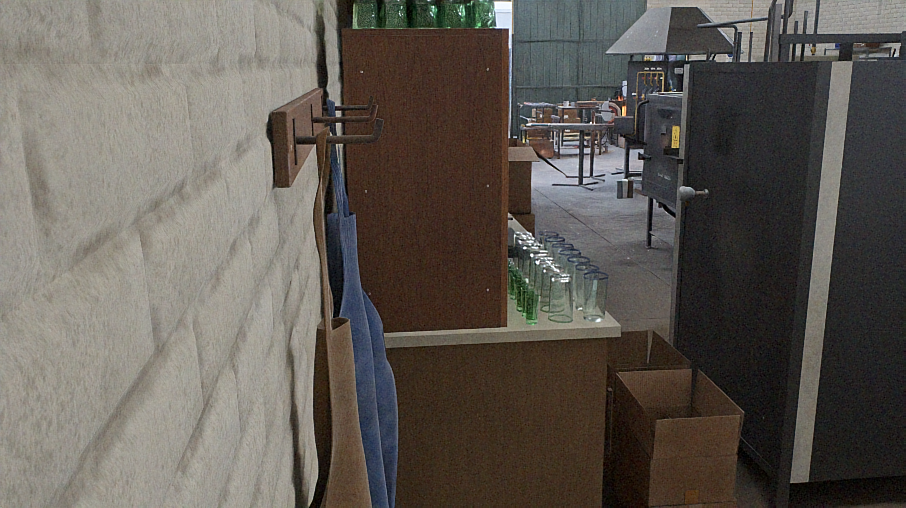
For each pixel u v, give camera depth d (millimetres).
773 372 3055
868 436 3044
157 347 470
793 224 2873
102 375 357
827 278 2868
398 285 2350
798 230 2832
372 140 1140
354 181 2263
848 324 2921
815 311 2893
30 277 296
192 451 551
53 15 319
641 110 11096
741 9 18840
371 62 2192
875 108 2737
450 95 2237
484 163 2294
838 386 2977
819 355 2937
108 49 395
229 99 733
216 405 635
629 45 10871
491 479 2513
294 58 1514
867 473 3083
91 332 345
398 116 2235
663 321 5370
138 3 436
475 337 2379
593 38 18497
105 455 373
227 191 726
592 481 2556
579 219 8862
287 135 1043
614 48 11059
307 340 1548
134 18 427
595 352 2451
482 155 2288
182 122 535
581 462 2535
